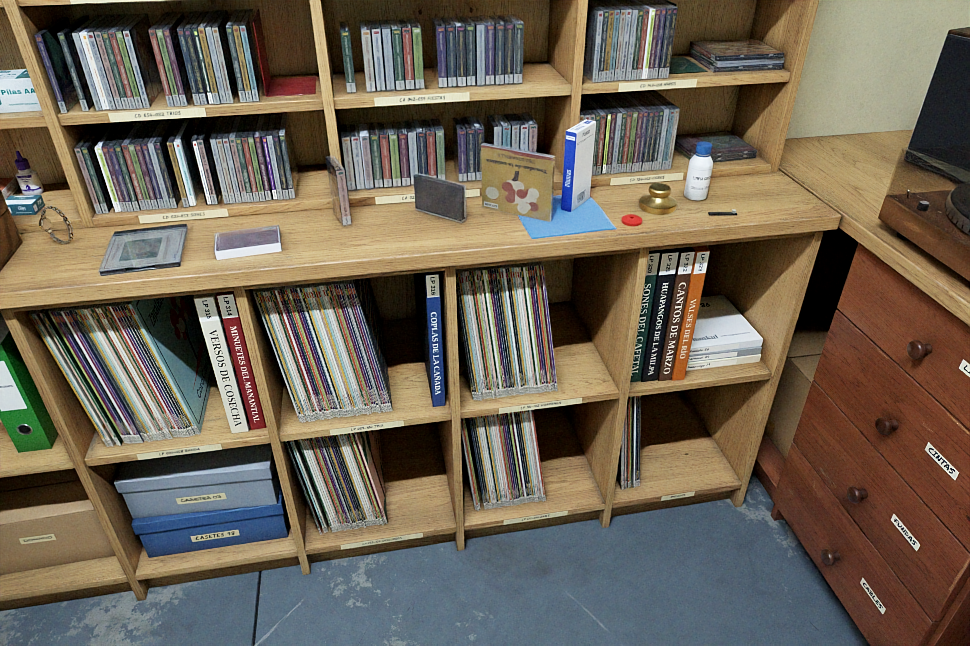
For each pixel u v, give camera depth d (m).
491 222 1.282
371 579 1.608
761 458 1.797
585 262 1.626
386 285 1.661
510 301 1.341
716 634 1.493
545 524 1.723
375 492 1.564
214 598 1.569
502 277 1.313
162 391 1.310
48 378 1.224
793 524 1.622
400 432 1.880
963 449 1.115
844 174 1.460
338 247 1.206
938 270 1.135
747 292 1.606
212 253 1.190
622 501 1.681
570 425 1.900
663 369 1.498
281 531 1.583
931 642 1.255
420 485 1.725
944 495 1.164
